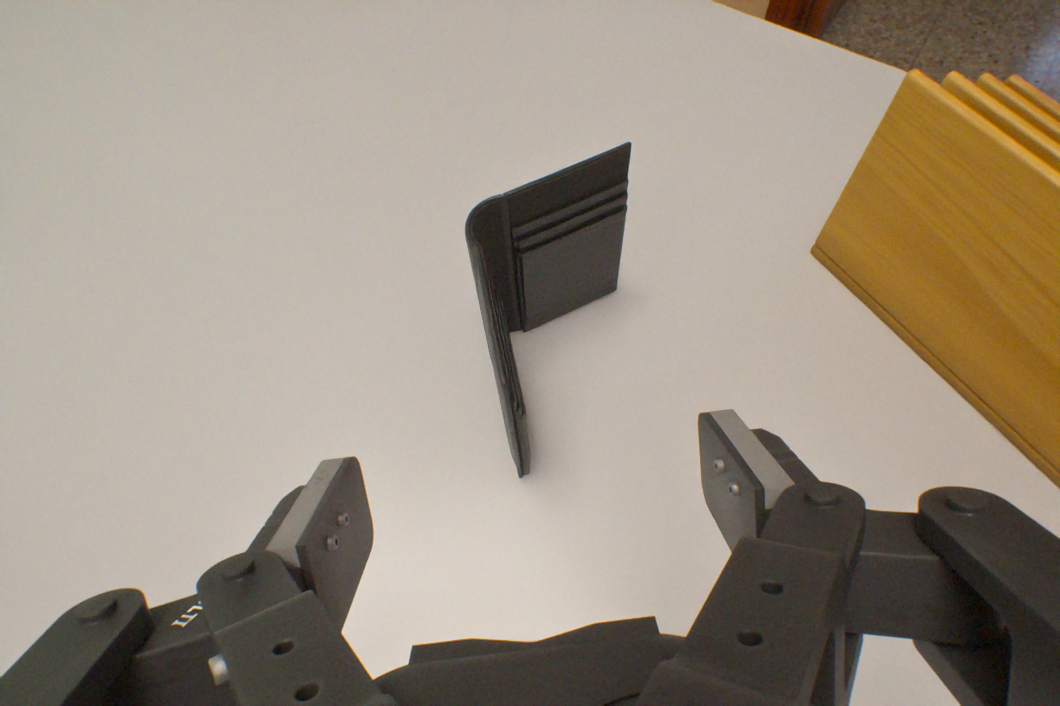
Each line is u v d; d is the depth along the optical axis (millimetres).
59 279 399
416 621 306
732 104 446
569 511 327
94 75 478
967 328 321
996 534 90
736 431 132
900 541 99
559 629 303
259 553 108
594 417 349
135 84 472
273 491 336
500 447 343
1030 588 79
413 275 392
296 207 418
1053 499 322
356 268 396
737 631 72
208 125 452
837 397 349
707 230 400
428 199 418
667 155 428
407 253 400
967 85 302
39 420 358
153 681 97
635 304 379
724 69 461
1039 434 317
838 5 1784
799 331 368
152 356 373
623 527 323
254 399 359
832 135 431
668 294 381
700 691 61
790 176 417
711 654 69
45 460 347
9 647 307
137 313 386
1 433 355
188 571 320
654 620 85
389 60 475
